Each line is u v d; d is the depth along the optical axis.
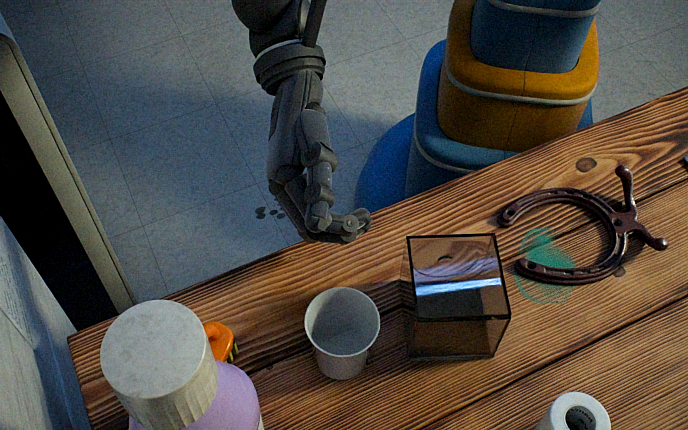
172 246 1.737
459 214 0.709
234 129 1.953
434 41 2.159
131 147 1.913
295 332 0.635
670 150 0.758
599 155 0.753
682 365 0.620
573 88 1.198
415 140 1.384
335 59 2.111
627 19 2.223
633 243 0.691
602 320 0.644
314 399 0.600
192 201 1.814
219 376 0.423
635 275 0.671
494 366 0.618
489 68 1.219
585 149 0.758
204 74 2.071
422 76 1.442
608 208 0.704
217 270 1.700
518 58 1.199
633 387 0.609
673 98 0.801
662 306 0.654
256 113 1.987
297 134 0.596
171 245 1.739
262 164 1.884
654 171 0.742
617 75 2.083
